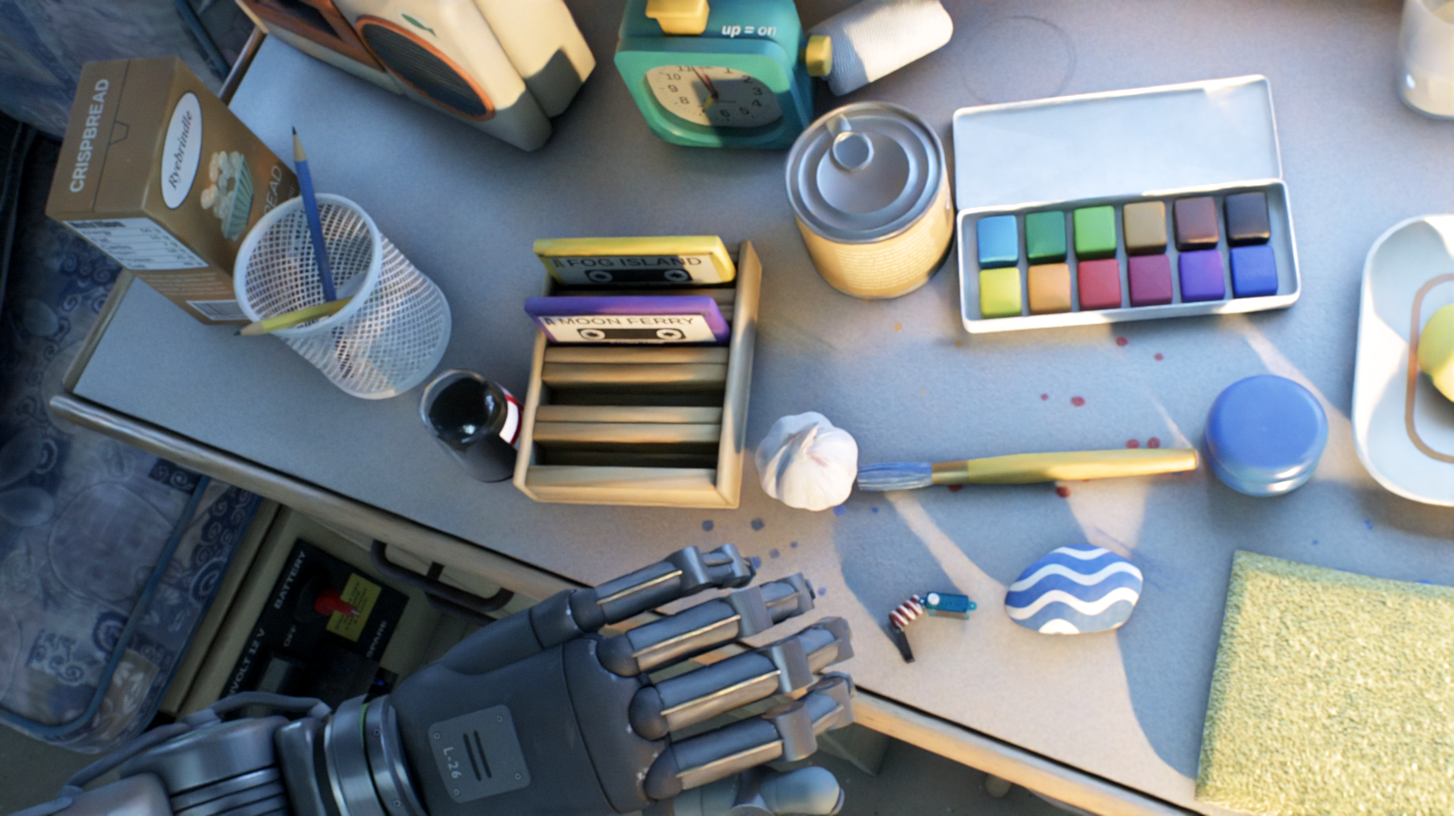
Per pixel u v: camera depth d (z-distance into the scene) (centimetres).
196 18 108.6
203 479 126.5
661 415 75.9
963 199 79.2
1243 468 67.6
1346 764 64.7
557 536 78.2
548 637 58.2
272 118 92.6
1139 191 75.5
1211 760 65.9
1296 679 66.2
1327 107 76.4
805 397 77.6
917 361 76.9
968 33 82.9
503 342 83.1
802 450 71.7
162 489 125.8
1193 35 79.6
